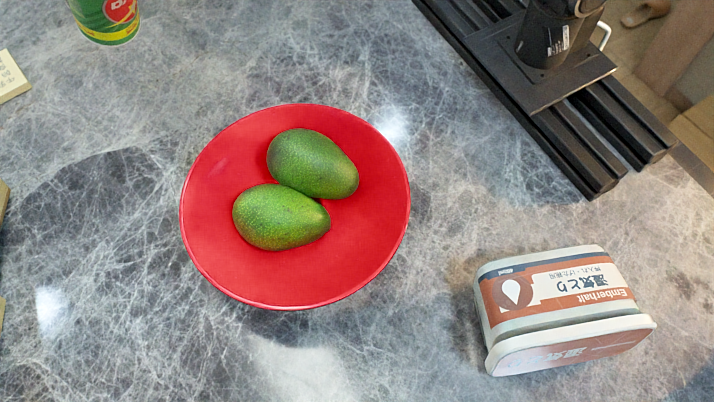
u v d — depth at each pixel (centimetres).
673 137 59.1
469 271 56.2
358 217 55.8
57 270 56.8
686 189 60.6
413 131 64.8
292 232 51.0
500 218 59.1
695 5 148.0
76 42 72.4
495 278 48.6
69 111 66.8
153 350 52.7
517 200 60.2
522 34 60.9
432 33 72.4
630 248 57.3
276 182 58.3
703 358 51.8
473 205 59.9
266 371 51.7
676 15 154.6
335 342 52.9
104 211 60.1
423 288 55.4
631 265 56.4
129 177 62.2
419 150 63.5
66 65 70.4
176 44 72.0
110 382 51.3
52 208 60.4
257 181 57.6
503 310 46.6
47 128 65.6
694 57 156.0
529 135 64.3
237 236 54.3
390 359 52.1
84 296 55.4
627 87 175.9
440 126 65.1
